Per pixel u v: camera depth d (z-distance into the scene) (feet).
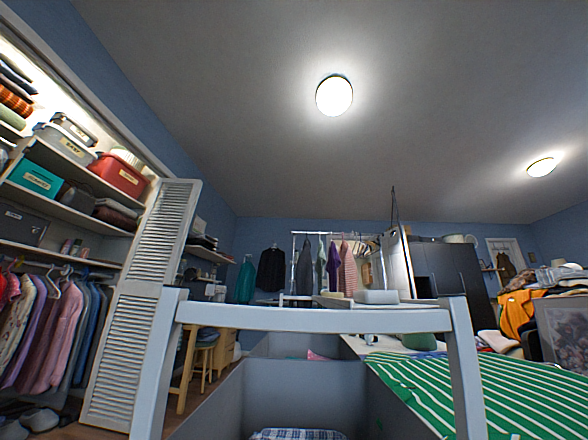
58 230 4.352
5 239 2.629
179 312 0.663
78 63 2.901
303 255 4.830
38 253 3.564
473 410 0.490
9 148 2.768
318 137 5.743
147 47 3.447
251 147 6.255
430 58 3.483
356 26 3.136
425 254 9.241
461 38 3.053
